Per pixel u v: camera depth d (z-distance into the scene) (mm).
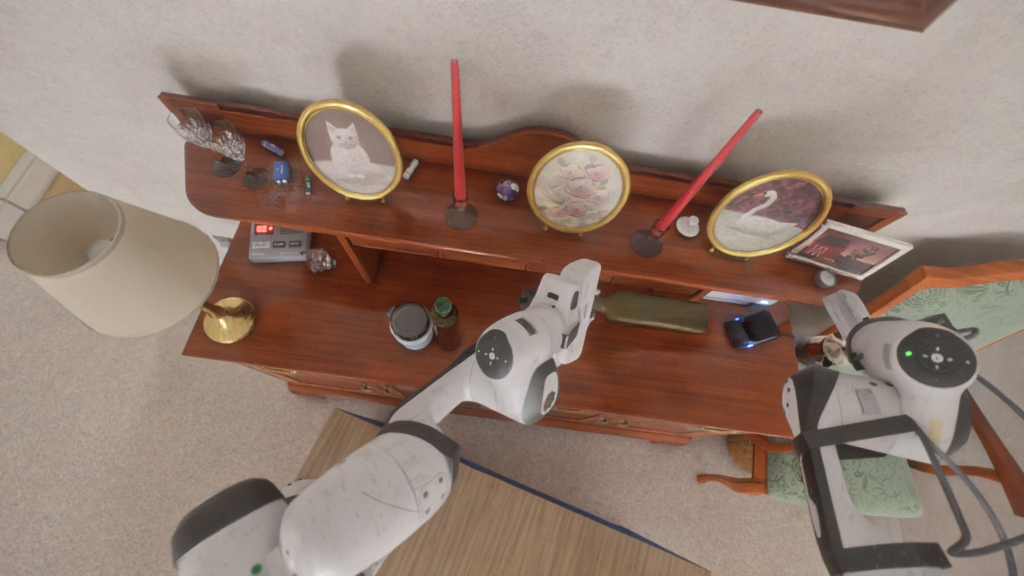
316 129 693
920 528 1502
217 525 387
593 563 1007
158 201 1338
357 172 773
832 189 899
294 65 766
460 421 1713
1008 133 715
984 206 890
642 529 1617
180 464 1566
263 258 1085
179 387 1670
